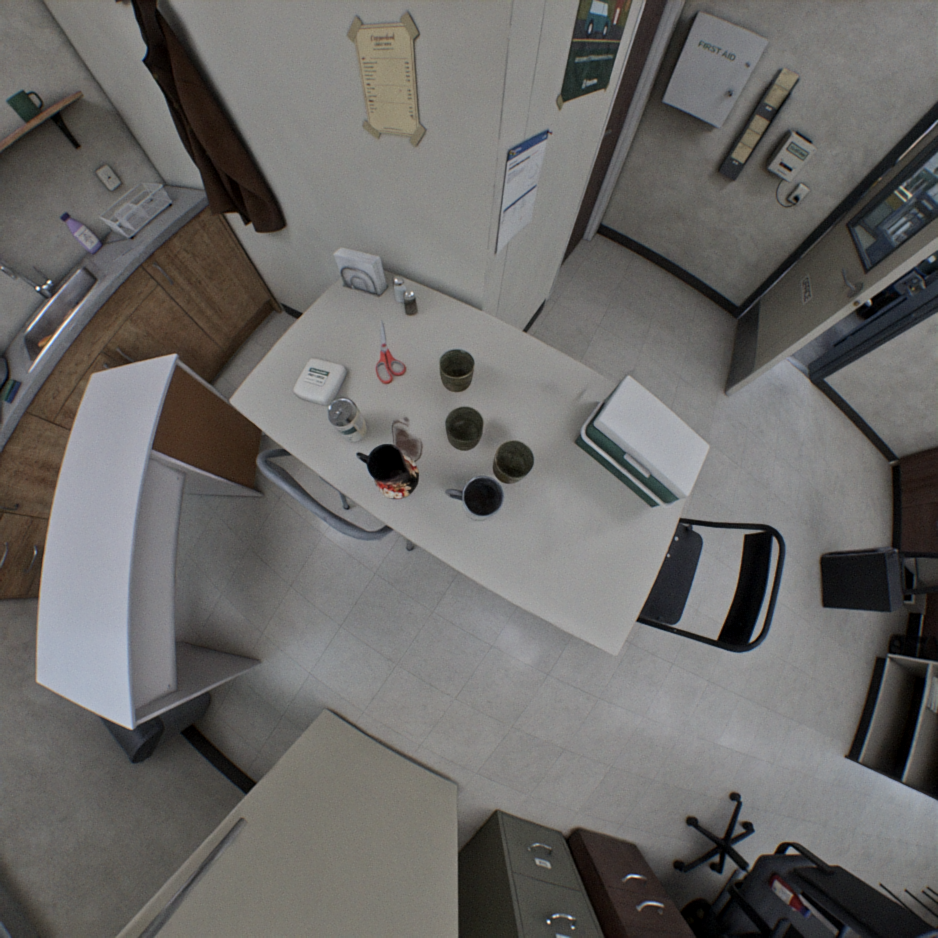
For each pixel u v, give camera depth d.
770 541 0.681
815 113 0.622
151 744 0.686
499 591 0.650
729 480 1.499
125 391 0.770
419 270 0.862
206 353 1.420
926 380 1.006
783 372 1.771
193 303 1.186
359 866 0.456
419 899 0.418
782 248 1.264
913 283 1.461
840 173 0.736
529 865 0.689
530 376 0.804
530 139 0.481
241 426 1.264
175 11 0.248
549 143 0.560
